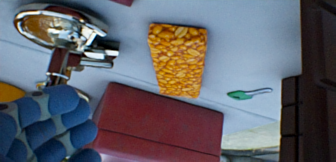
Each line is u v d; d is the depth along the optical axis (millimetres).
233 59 237
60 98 126
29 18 205
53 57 217
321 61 78
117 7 197
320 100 74
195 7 183
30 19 208
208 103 353
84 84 366
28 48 295
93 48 241
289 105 240
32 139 127
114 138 315
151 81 316
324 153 69
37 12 192
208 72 269
